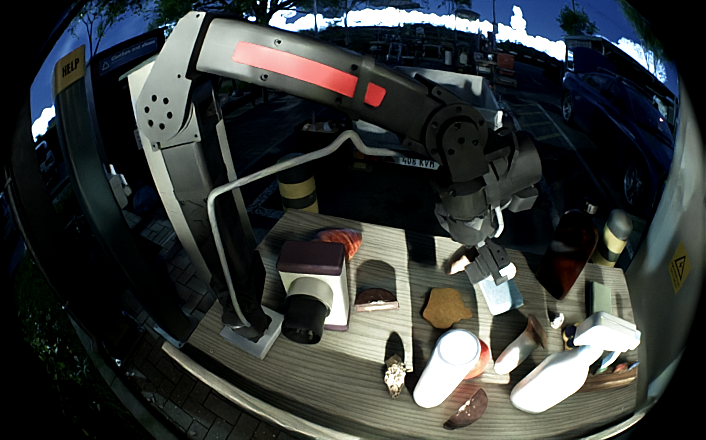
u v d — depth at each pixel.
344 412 0.330
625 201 1.975
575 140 3.408
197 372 0.325
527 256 0.543
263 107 4.599
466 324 0.436
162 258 1.766
